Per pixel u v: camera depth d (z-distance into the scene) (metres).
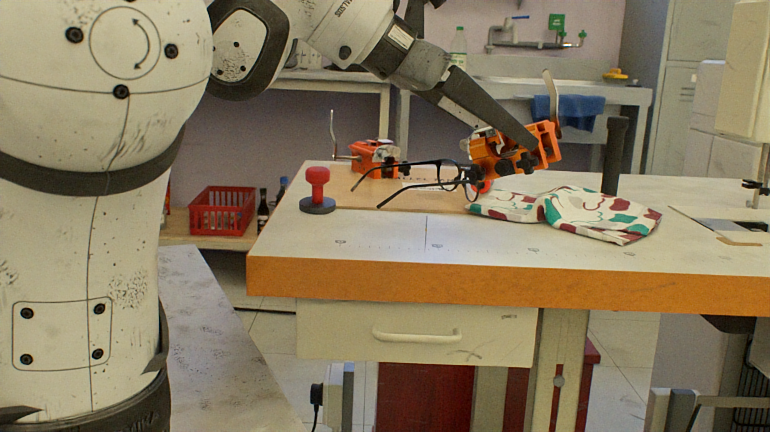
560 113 2.402
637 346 2.341
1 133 0.278
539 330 0.767
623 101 2.448
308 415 1.814
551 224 0.797
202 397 0.661
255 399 0.662
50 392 0.352
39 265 0.329
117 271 0.355
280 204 0.855
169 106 0.289
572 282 0.655
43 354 0.345
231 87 0.652
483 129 0.738
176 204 3.096
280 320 2.421
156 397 0.399
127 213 0.339
